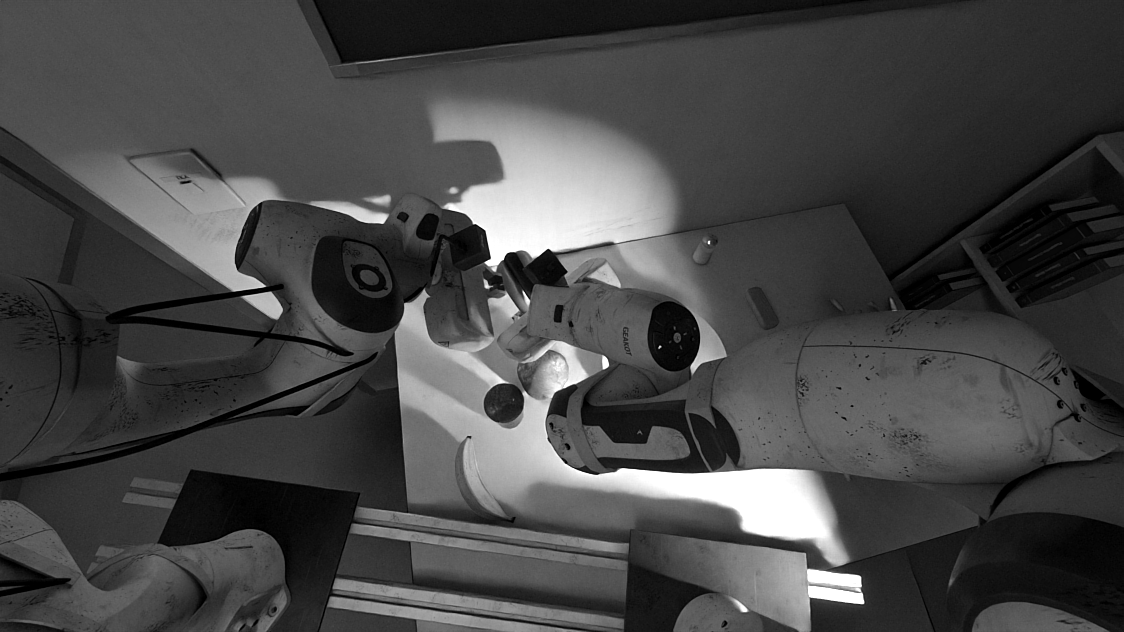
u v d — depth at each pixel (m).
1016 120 0.978
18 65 0.463
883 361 0.259
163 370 0.370
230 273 0.835
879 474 0.279
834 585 0.751
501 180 0.778
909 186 1.136
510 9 0.512
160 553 0.545
